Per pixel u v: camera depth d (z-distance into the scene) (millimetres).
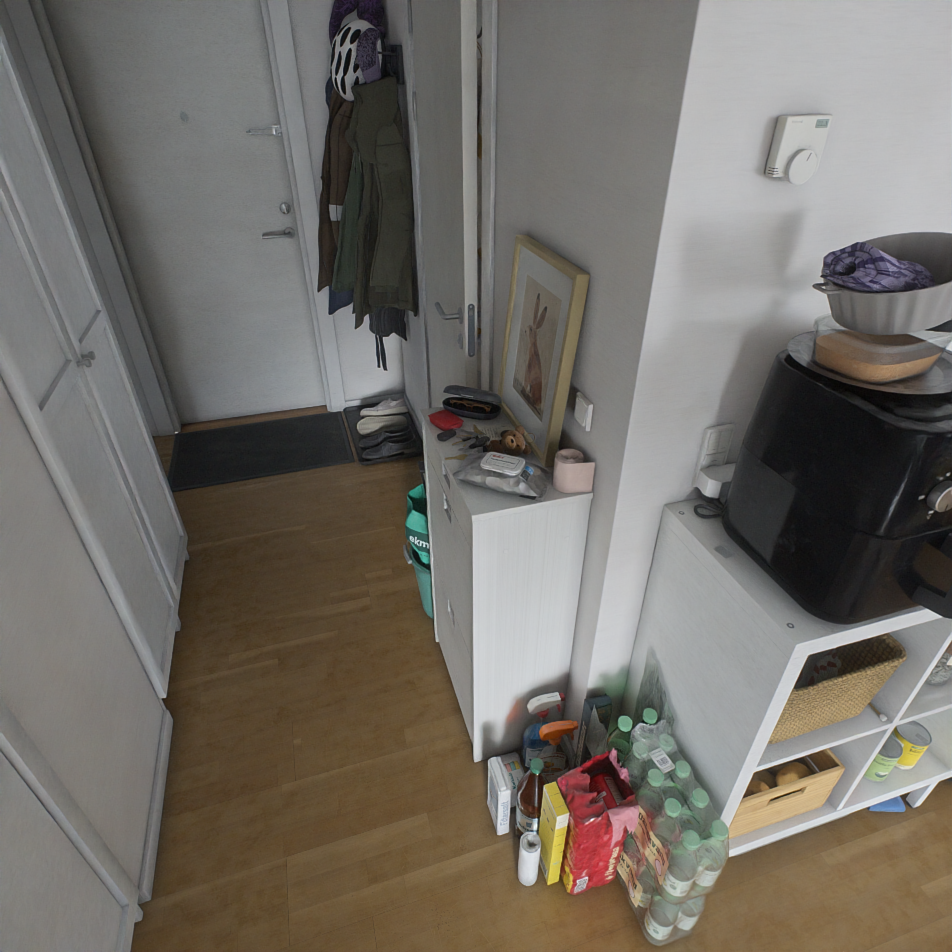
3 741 1012
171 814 1677
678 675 1342
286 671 2064
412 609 2295
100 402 1741
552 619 1537
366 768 1781
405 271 2748
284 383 3503
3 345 1238
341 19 2486
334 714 1928
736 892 1518
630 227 1017
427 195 2264
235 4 2557
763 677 1063
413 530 2033
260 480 3009
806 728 1233
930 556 926
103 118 2631
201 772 1774
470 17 1463
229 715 1927
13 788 1031
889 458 824
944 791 1729
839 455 889
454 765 1787
